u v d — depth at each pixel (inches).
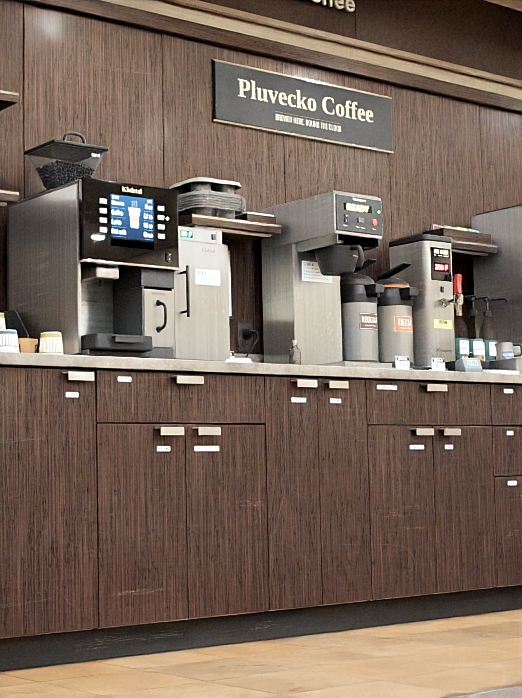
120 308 172.08
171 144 198.78
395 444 186.91
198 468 165.67
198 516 165.03
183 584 162.74
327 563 177.26
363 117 222.95
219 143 204.43
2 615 147.47
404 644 165.93
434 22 236.94
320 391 179.18
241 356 202.30
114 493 157.83
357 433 182.65
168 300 170.90
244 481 169.92
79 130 189.02
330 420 179.83
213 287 177.97
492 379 199.39
